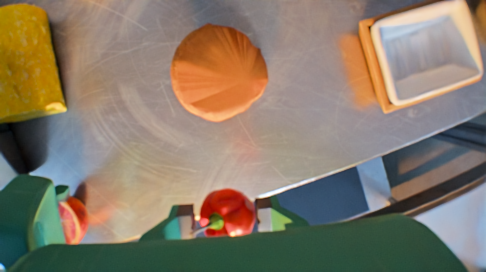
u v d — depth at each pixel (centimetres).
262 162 30.2
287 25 27.6
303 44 27.8
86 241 34.3
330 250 9.9
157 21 28.7
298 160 29.8
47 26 27.6
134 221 33.0
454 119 27.4
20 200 19.7
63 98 29.4
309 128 29.1
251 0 27.5
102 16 29.2
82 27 29.6
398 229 10.6
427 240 9.6
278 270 9.2
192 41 24.9
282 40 27.9
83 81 30.6
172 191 31.8
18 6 23.4
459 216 28.9
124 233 33.4
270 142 29.8
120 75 30.1
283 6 27.3
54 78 27.4
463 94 26.9
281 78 28.5
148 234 13.0
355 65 27.6
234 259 10.0
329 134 29.0
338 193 96.2
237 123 29.8
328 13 27.0
